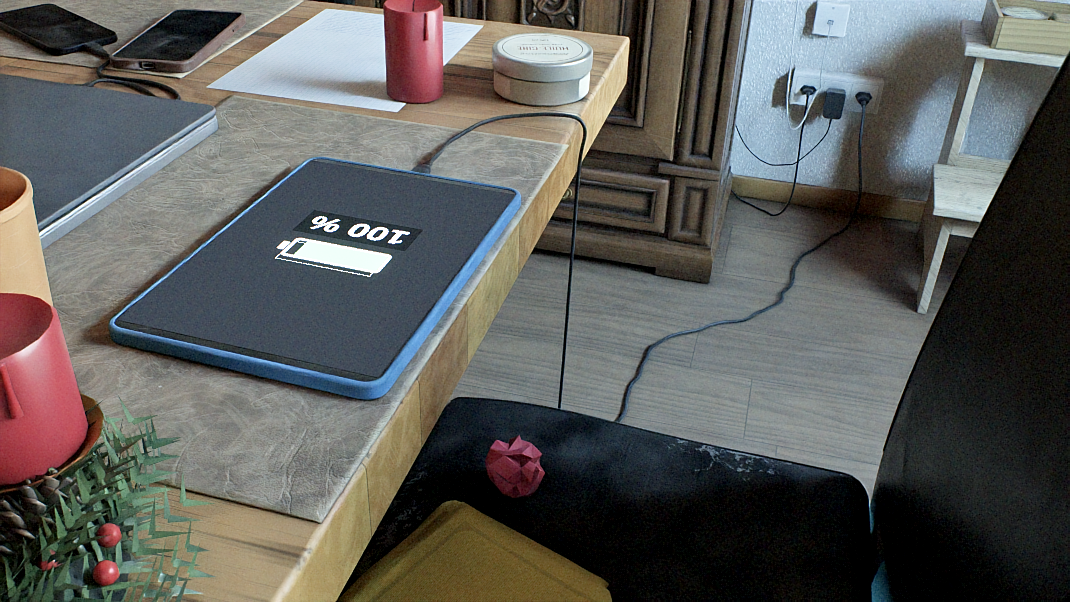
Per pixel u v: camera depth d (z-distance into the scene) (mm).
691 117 1898
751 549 816
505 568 756
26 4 1045
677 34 1813
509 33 1016
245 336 528
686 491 873
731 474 893
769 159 2362
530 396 1731
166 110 764
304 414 490
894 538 786
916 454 759
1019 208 676
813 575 791
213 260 594
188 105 774
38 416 344
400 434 507
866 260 2174
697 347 1873
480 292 613
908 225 2320
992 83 2138
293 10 1060
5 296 361
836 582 785
